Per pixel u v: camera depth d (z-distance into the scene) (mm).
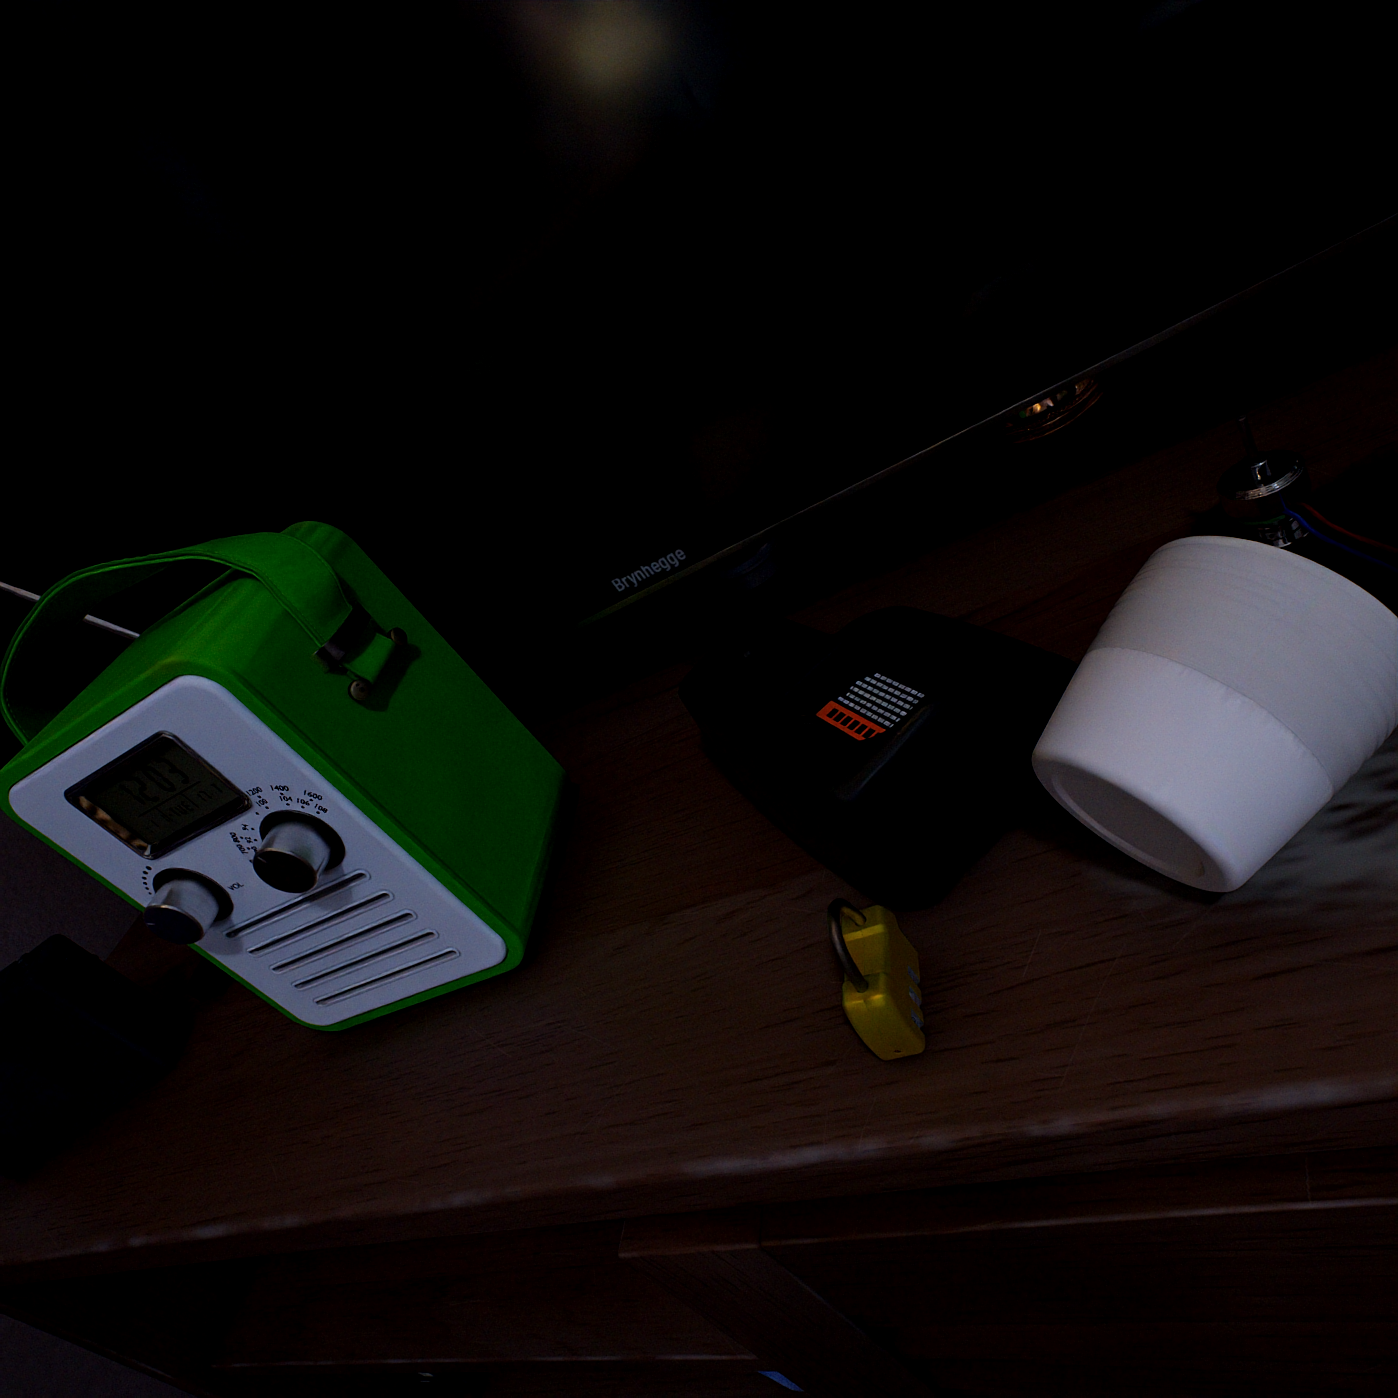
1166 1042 201
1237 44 251
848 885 290
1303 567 194
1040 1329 269
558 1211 279
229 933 356
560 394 347
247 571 306
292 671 298
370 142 303
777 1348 300
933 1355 288
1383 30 245
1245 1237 201
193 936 333
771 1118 245
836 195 290
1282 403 339
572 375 341
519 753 386
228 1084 425
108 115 311
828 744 259
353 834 312
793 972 277
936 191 284
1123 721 199
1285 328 373
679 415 344
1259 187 270
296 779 298
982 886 260
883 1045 228
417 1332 529
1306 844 214
